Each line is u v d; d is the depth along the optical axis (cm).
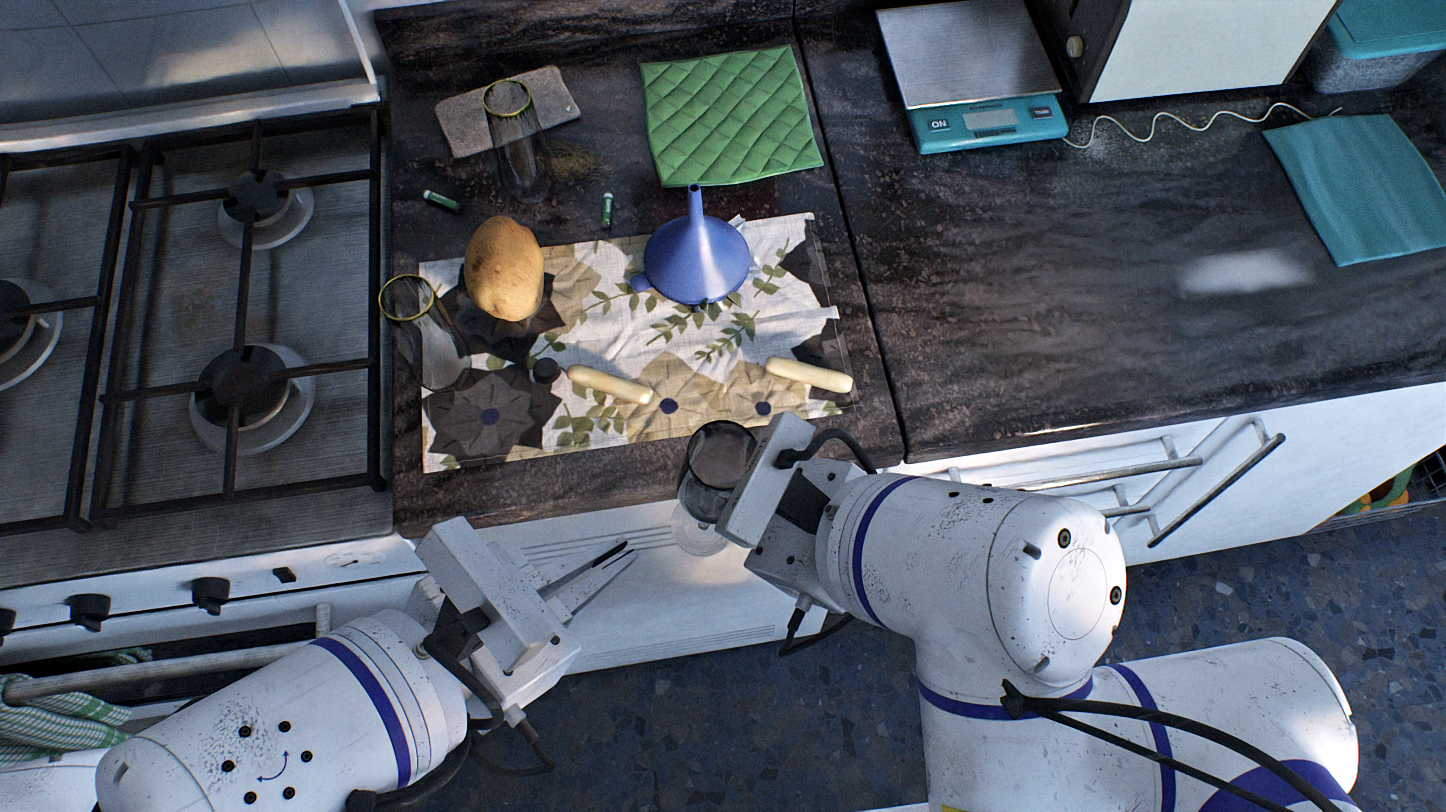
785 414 63.8
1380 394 110.3
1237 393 99.4
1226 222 109.3
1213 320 103.4
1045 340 102.1
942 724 55.1
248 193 112.3
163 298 109.4
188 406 103.2
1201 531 153.0
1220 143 114.7
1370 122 116.2
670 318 102.8
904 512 58.0
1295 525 161.3
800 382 99.5
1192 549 163.1
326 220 114.5
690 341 101.6
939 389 99.3
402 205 109.4
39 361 105.4
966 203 110.2
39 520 93.7
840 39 121.6
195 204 115.5
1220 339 102.3
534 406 97.9
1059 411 98.3
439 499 93.5
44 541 96.3
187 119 114.6
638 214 109.1
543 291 104.2
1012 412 98.2
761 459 62.9
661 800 164.4
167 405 103.3
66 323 107.9
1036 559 50.4
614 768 166.7
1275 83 117.5
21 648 111.3
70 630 108.5
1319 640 177.0
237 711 49.3
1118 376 100.2
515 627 53.3
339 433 102.0
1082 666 52.5
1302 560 184.1
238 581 104.4
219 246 112.7
